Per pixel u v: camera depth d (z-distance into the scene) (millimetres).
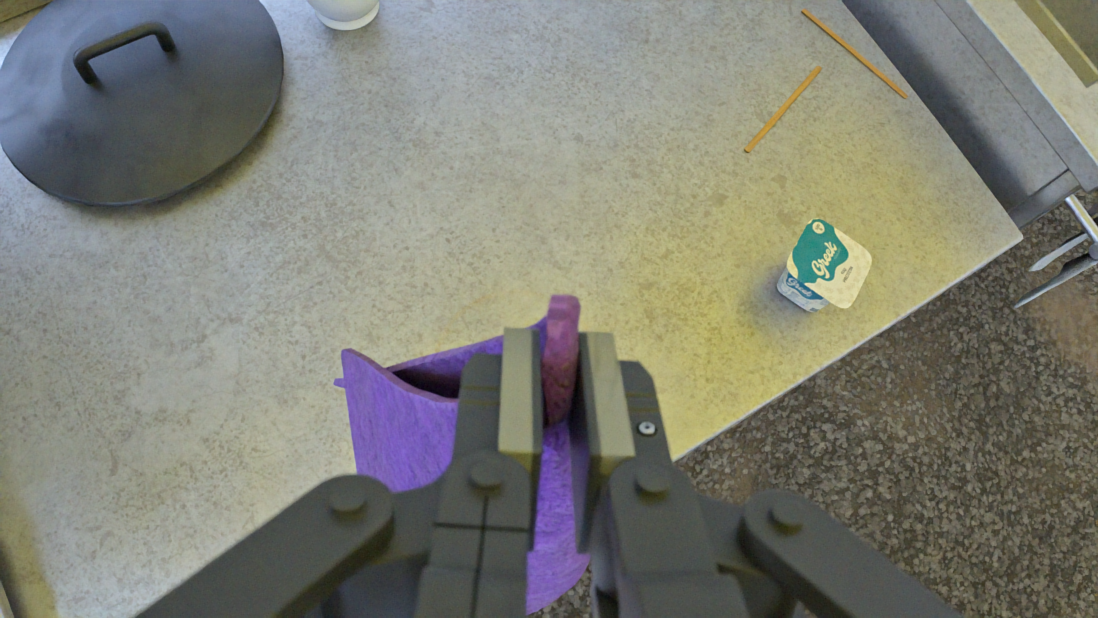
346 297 590
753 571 99
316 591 88
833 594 90
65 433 526
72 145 576
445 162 642
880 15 763
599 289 618
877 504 1381
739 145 685
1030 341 1547
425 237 615
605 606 110
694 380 600
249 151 624
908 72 765
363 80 661
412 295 597
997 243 685
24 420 525
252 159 621
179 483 525
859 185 686
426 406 215
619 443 114
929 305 1545
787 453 1396
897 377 1478
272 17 674
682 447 580
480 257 615
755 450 1390
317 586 87
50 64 596
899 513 1379
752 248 649
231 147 600
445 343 586
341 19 659
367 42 676
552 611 1249
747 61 721
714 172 671
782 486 1372
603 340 139
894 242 669
